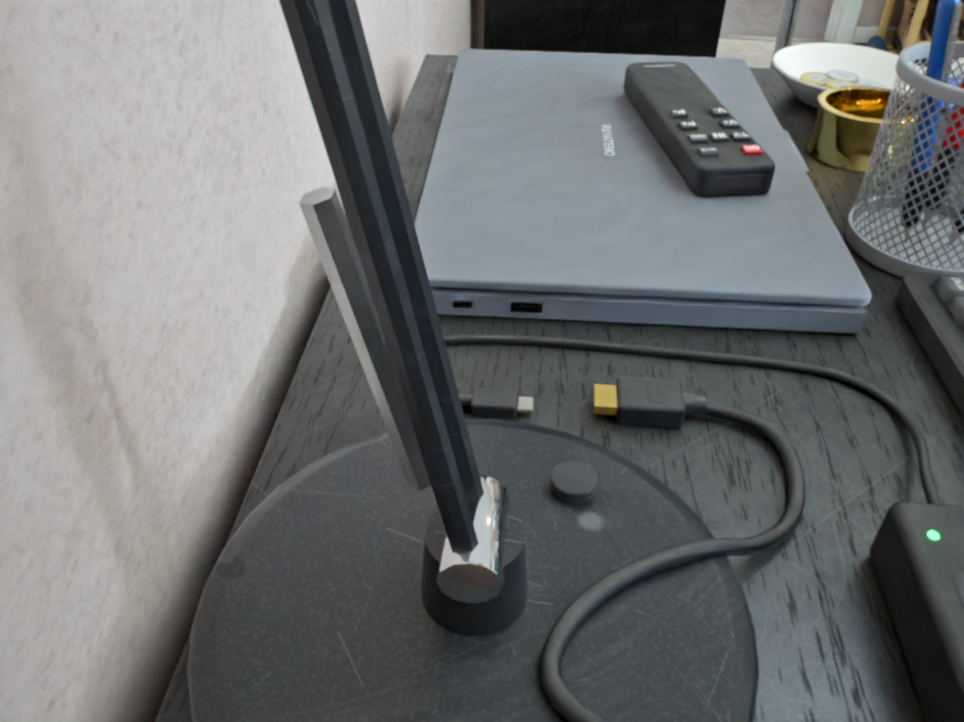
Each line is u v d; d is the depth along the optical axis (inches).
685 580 10.04
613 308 15.16
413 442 8.18
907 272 16.60
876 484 12.30
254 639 9.34
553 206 17.19
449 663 9.02
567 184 17.98
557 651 8.93
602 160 18.95
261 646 9.27
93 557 9.37
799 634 10.30
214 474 12.94
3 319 7.51
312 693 8.81
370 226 6.26
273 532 10.56
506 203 17.27
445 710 8.64
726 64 24.14
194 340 11.86
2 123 7.32
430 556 8.93
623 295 15.22
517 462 11.54
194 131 11.41
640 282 14.98
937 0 114.27
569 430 13.16
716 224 16.68
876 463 12.65
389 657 9.09
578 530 10.55
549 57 24.41
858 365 14.53
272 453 12.69
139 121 9.83
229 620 9.55
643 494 11.14
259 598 9.77
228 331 13.18
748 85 22.82
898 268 16.67
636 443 12.94
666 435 13.09
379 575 9.94
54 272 8.27
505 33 49.64
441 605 9.15
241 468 14.16
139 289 10.10
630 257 15.65
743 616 9.78
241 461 14.14
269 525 10.66
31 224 7.84
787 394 13.90
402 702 8.70
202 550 12.62
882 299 16.15
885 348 14.92
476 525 8.85
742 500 12.04
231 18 12.48
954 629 9.11
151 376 10.57
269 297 15.13
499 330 15.22
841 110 21.86
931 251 17.38
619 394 13.24
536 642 9.24
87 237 8.85
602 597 9.54
